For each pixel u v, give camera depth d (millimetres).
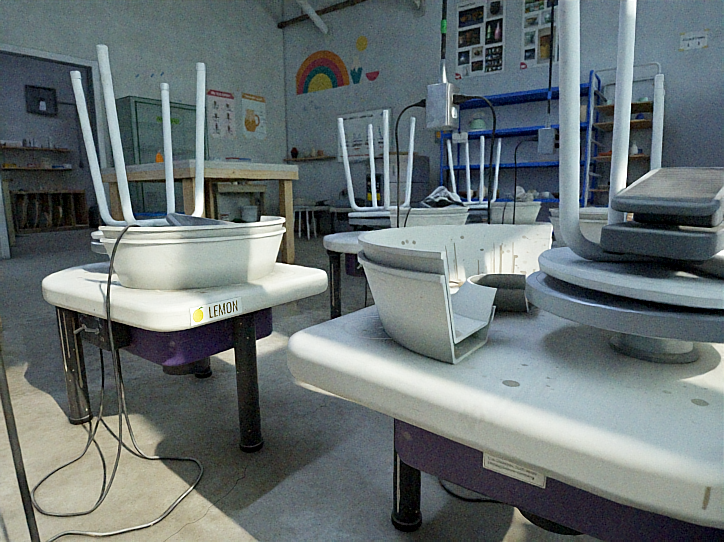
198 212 1233
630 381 476
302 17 6753
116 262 962
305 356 594
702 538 425
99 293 940
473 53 5478
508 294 740
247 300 959
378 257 571
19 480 396
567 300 494
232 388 1460
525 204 2698
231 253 980
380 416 1269
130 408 1322
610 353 560
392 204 5256
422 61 5897
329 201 7181
